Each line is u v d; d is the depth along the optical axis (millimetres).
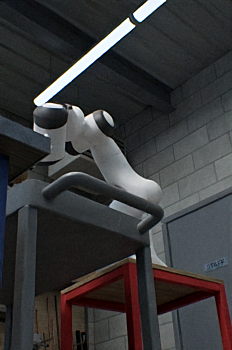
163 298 1790
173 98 4698
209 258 3783
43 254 1320
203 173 4095
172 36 4169
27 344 924
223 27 4084
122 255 1359
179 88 4679
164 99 4643
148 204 1203
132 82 4249
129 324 1357
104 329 4388
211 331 3558
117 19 3974
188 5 3863
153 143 4706
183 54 4333
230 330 1595
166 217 4253
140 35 4139
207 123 4249
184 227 4080
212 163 4056
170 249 4111
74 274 1474
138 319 1365
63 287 4268
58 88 3967
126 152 4980
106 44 3579
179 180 4282
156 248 4224
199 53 4364
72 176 1066
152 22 4022
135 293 1401
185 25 4042
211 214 3908
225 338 1579
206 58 4424
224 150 4003
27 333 934
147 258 1292
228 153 3961
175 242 4101
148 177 4604
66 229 1186
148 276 1264
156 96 4442
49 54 4242
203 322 3635
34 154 881
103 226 1201
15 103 4816
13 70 4403
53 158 1412
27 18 3576
